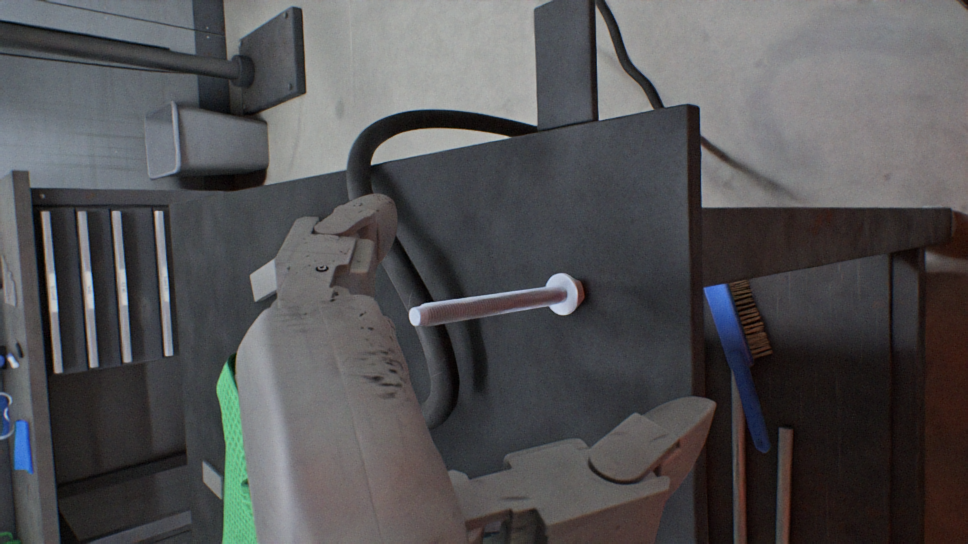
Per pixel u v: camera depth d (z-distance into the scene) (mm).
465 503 139
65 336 1805
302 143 2350
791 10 1057
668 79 1232
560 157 332
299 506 114
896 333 807
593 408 328
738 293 925
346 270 180
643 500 145
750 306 938
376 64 1960
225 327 703
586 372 330
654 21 1245
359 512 114
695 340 285
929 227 800
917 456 800
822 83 1030
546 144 339
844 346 848
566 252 334
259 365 137
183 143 2301
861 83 989
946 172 917
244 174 2761
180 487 2697
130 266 1920
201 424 787
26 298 1718
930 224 804
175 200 2020
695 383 286
